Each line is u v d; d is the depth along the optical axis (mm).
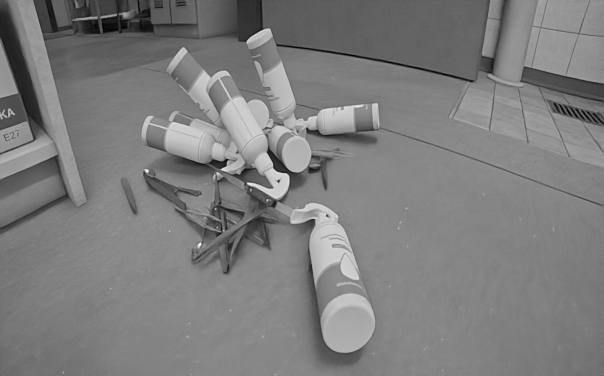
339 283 245
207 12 1877
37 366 229
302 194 460
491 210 430
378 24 1248
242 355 257
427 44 1160
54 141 389
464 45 1076
